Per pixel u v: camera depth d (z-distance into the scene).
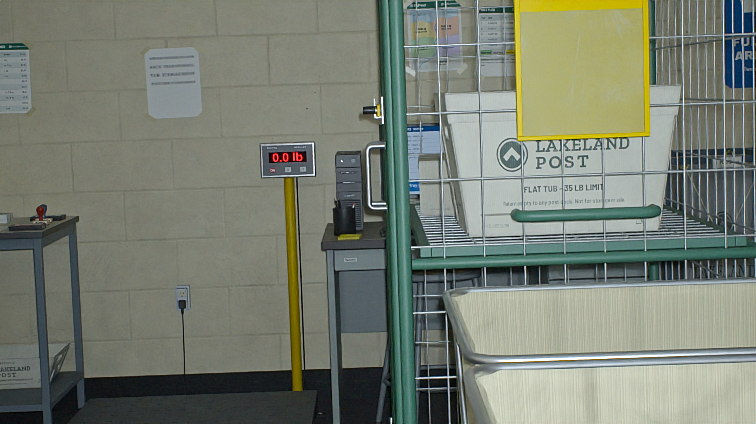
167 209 5.536
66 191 5.526
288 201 5.420
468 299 2.485
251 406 5.191
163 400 5.348
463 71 5.496
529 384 1.795
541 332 2.484
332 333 4.867
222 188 5.530
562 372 1.791
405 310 2.601
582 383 1.793
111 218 5.537
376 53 5.486
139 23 5.467
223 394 5.416
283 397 5.324
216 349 5.590
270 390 5.601
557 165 2.739
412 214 3.315
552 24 2.558
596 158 2.739
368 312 5.438
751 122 5.524
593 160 2.739
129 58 5.480
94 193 5.527
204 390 5.599
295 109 5.504
